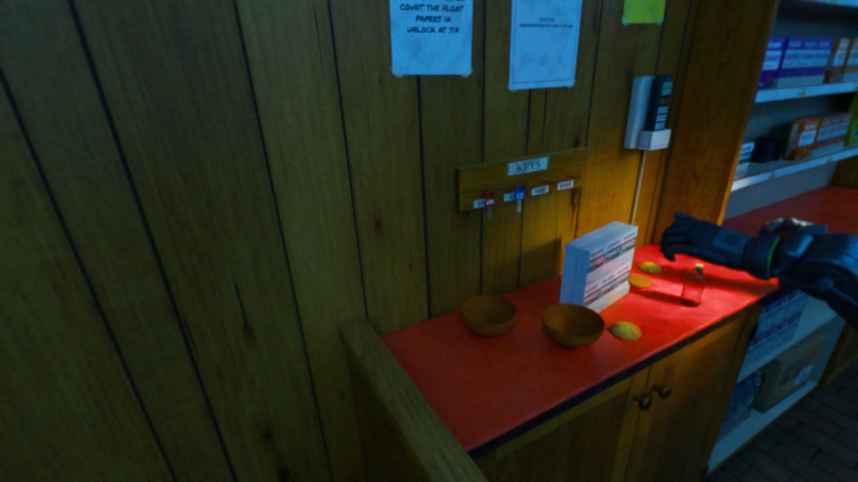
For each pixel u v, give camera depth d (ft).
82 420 2.120
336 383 2.838
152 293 2.077
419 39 2.286
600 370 2.455
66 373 2.010
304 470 2.967
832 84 3.729
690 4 3.255
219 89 1.917
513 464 2.383
